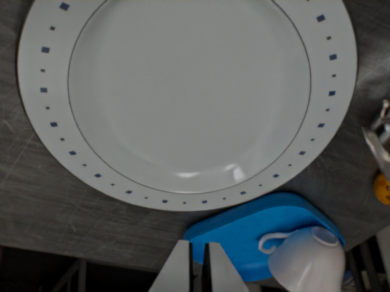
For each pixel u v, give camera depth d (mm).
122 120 485
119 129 495
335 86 447
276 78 456
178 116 486
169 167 551
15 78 445
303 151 519
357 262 2438
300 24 389
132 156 526
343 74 436
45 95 428
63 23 371
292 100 472
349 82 444
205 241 710
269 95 473
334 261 643
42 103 435
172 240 705
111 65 428
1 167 544
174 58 428
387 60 463
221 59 433
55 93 427
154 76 442
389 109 489
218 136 515
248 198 583
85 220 645
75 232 667
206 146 527
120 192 553
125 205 624
